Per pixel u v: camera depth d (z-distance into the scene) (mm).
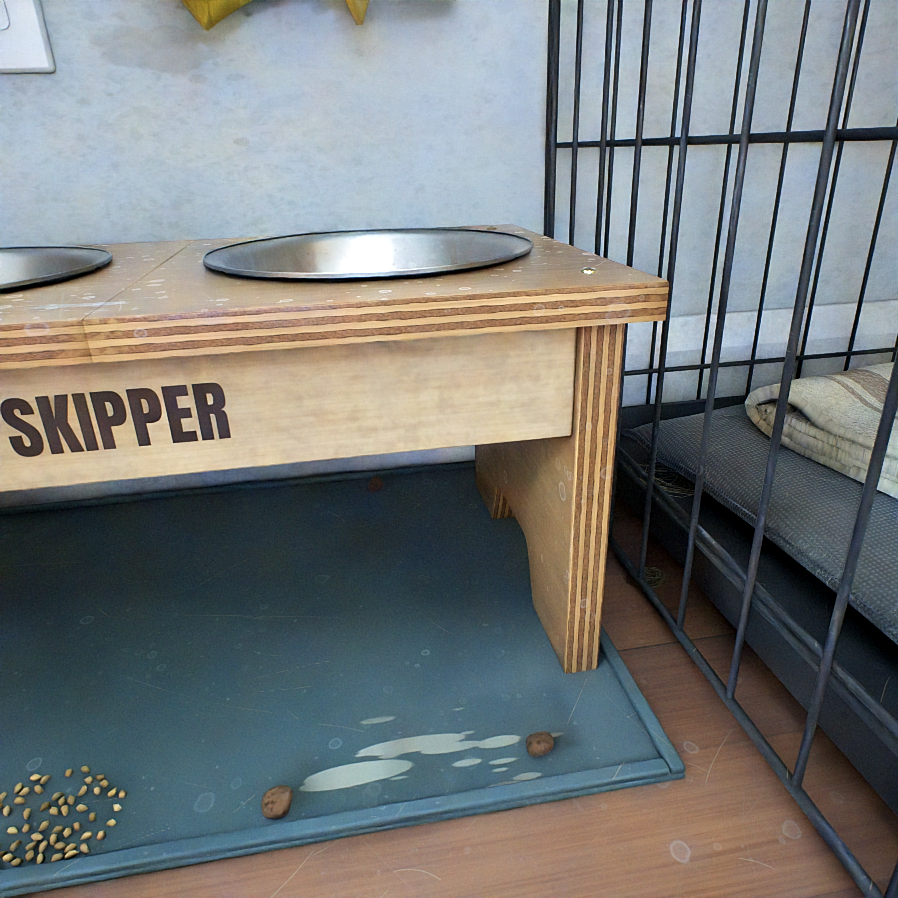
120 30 415
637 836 254
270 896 238
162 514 488
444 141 471
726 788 271
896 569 320
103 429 246
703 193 517
